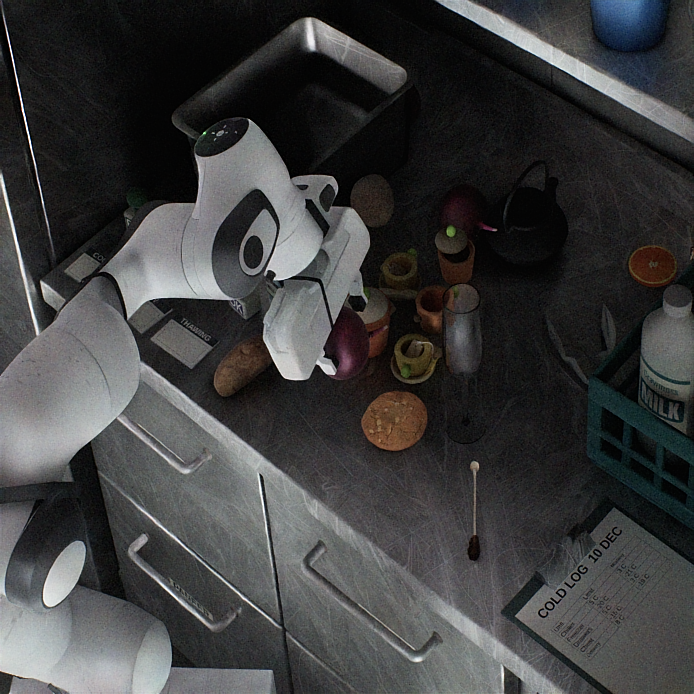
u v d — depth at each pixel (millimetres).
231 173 1956
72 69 2603
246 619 2807
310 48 2865
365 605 2462
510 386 2489
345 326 2160
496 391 2485
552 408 2455
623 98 2096
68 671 2012
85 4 2570
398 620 2409
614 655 2171
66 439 1746
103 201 2772
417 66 2979
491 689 2309
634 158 2696
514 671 2214
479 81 2882
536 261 2607
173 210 1995
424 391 2496
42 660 1897
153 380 2579
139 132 2773
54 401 1732
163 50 2740
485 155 2815
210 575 2824
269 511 2537
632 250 2647
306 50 2866
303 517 2465
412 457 2418
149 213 2014
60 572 1722
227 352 2577
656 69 2094
